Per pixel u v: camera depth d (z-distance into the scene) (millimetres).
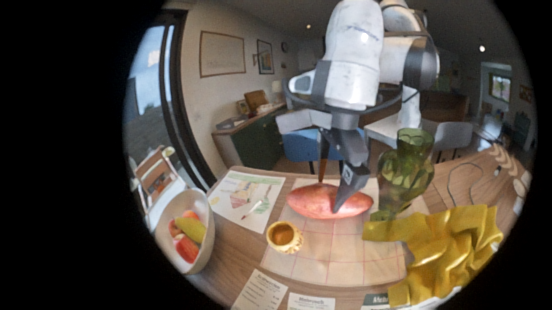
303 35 2829
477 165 208
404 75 157
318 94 146
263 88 1900
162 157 212
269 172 398
